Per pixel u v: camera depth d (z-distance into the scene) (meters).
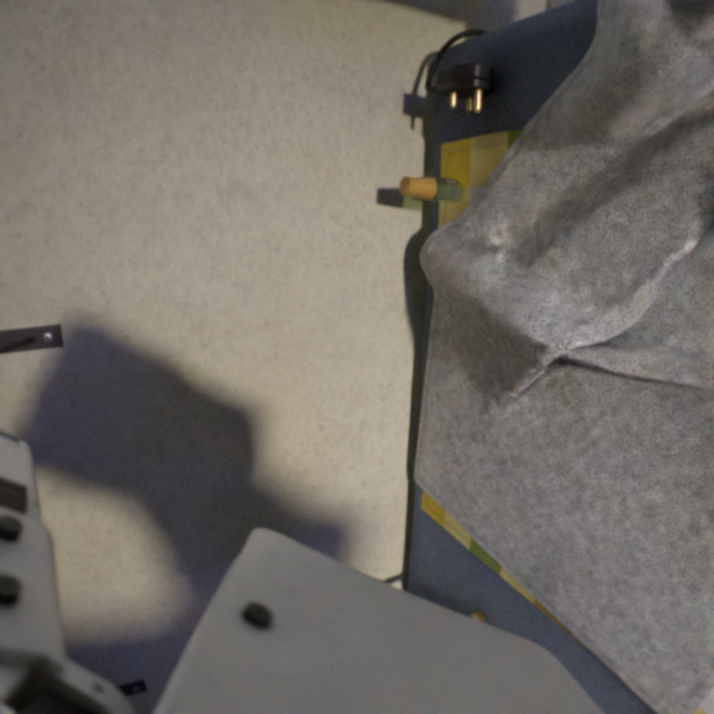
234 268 0.439
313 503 0.551
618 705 0.332
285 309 0.474
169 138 0.380
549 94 0.341
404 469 0.606
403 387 0.571
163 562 0.475
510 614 0.450
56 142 0.336
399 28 0.451
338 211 0.475
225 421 0.473
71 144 0.342
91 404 0.404
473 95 0.401
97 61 0.333
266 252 0.450
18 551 0.056
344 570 0.100
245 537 0.518
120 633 0.468
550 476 0.385
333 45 0.424
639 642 0.311
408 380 0.572
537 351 0.326
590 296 0.321
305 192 0.453
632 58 0.225
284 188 0.442
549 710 0.072
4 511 0.062
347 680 0.058
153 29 0.346
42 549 0.061
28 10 0.294
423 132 0.497
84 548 0.429
